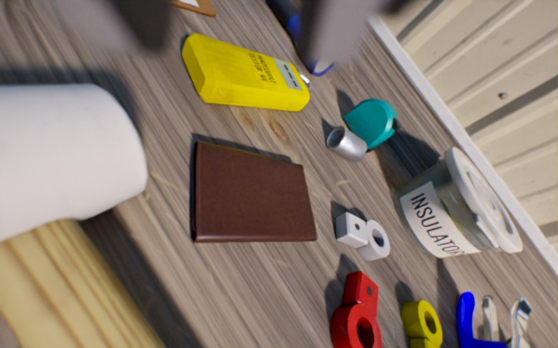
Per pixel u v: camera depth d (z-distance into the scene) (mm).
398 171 458
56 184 86
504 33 391
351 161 334
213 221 158
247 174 194
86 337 83
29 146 80
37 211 85
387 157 457
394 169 450
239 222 170
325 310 198
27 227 84
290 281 191
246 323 155
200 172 168
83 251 93
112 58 187
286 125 294
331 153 330
